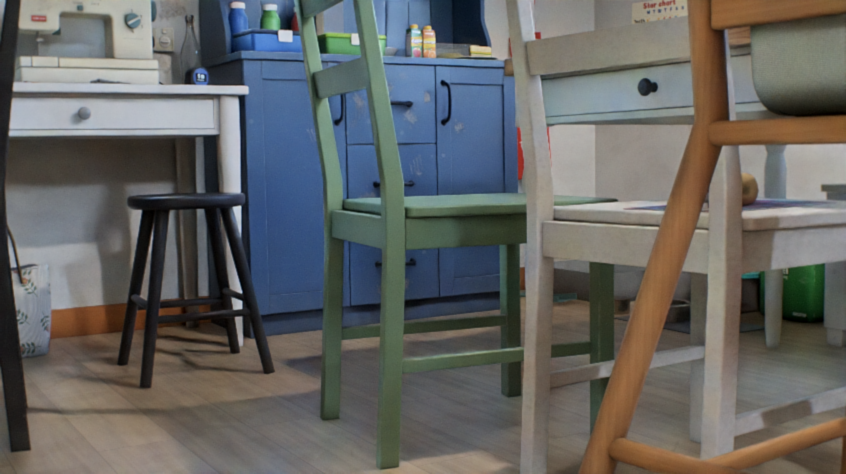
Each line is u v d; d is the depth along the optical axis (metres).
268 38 2.950
